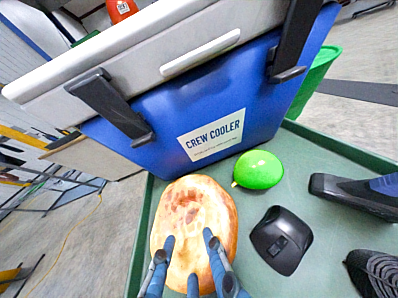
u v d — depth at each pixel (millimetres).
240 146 270
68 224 1358
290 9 88
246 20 97
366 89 1203
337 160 202
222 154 276
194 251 158
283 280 131
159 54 98
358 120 981
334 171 191
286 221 143
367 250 121
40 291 897
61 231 1313
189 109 149
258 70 134
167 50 97
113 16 572
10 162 1215
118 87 108
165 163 235
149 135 134
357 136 885
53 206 1783
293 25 95
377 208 127
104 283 779
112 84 105
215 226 165
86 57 87
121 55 92
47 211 1712
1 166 932
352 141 871
